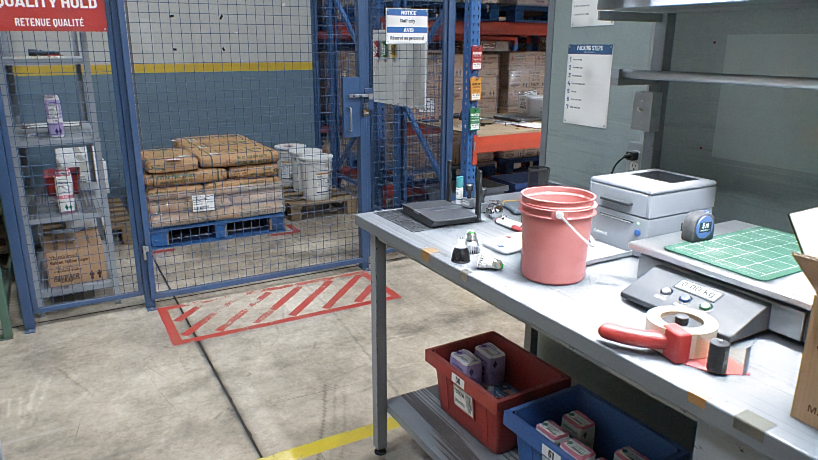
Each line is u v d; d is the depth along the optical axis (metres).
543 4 5.942
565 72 2.292
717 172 1.816
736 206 1.779
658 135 1.890
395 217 2.020
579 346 1.215
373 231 1.959
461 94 5.707
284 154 5.890
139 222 3.416
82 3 3.043
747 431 0.924
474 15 4.075
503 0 5.931
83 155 4.798
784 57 1.607
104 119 5.401
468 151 4.313
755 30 1.663
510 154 6.201
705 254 1.345
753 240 1.444
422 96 4.417
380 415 2.237
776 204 1.677
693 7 1.526
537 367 2.106
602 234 1.730
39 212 3.444
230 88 5.860
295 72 6.127
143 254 3.432
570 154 2.327
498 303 1.430
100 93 5.337
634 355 1.124
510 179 5.798
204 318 3.424
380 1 5.181
